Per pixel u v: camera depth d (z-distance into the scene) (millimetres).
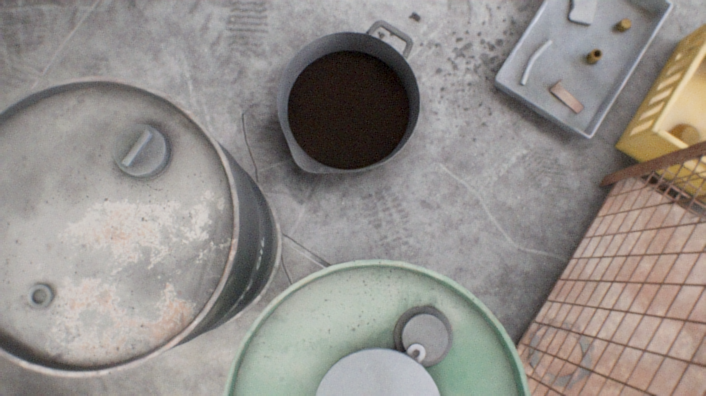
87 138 753
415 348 706
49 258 735
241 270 848
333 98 1323
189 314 728
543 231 1306
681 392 1190
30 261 735
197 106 1335
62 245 737
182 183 747
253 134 1328
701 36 1237
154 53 1349
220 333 1276
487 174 1320
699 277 1217
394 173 1319
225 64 1347
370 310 730
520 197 1315
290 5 1364
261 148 1324
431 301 732
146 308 729
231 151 1323
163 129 755
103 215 742
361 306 731
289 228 1304
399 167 1321
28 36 1351
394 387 669
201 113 1333
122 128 755
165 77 1342
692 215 1232
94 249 737
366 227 1305
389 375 678
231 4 1363
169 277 733
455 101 1340
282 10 1362
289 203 1310
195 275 734
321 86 1326
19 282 732
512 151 1327
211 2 1364
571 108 1332
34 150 751
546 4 1366
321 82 1327
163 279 733
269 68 1346
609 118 1337
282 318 728
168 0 1364
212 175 749
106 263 735
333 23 1360
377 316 729
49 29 1354
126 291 731
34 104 758
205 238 739
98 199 744
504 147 1328
